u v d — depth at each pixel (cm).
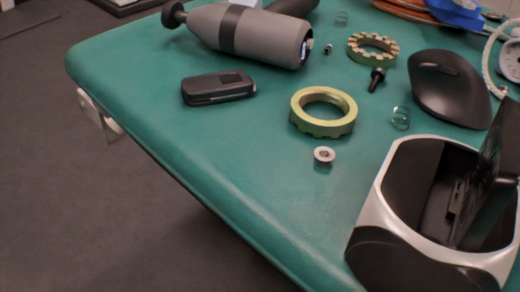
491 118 41.8
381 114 42.7
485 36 59.9
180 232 98.8
